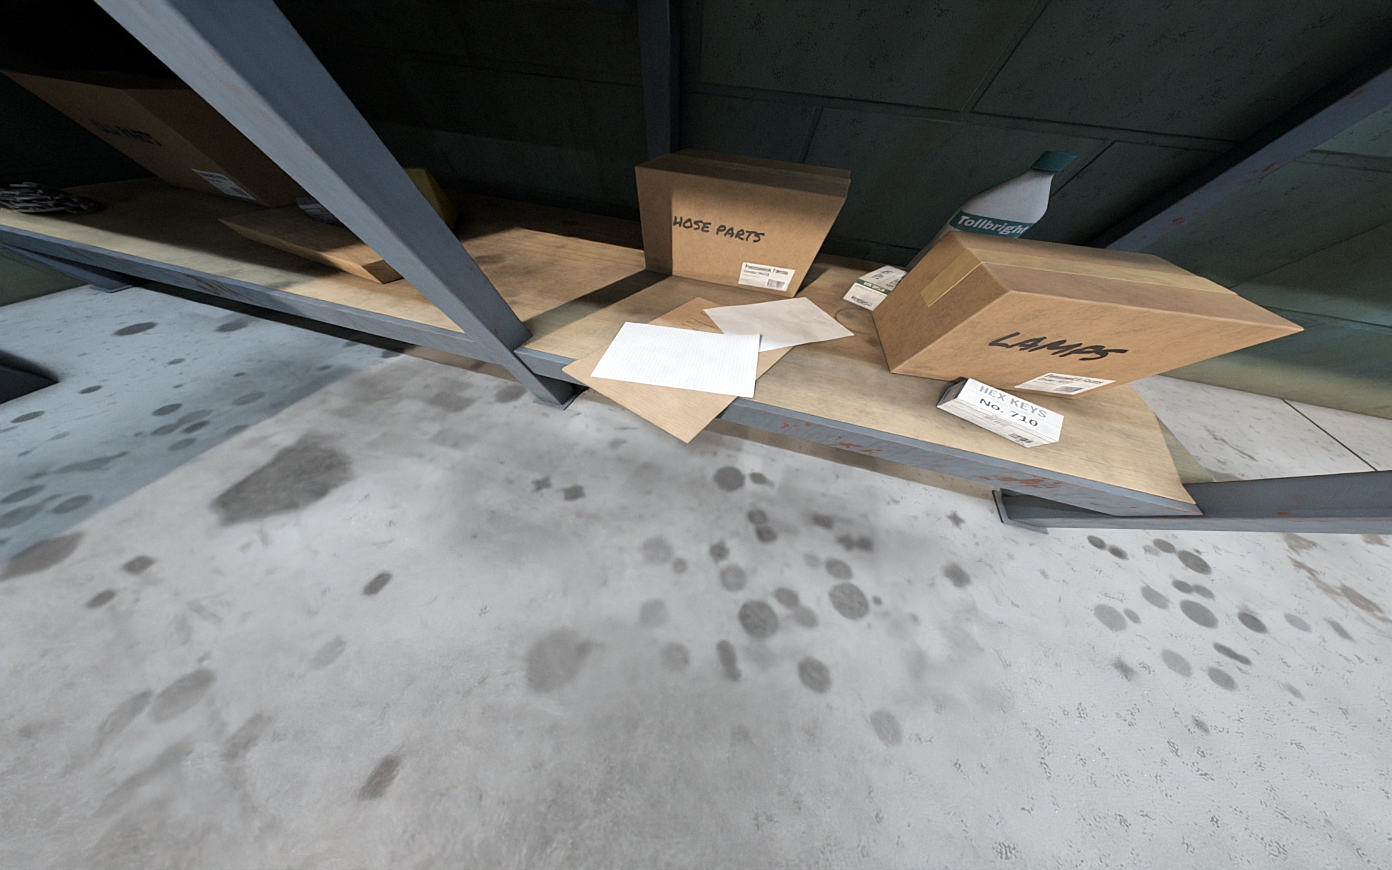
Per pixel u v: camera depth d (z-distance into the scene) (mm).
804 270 441
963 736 288
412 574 344
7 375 448
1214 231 459
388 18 488
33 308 596
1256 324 238
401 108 615
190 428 447
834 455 495
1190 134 381
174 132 475
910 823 252
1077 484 289
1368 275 458
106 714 261
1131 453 320
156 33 127
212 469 408
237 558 343
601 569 361
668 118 468
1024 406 318
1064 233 511
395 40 512
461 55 507
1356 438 614
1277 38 311
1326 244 440
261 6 133
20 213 504
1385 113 333
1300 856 255
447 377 551
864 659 322
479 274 280
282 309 454
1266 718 313
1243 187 376
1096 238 491
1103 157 419
